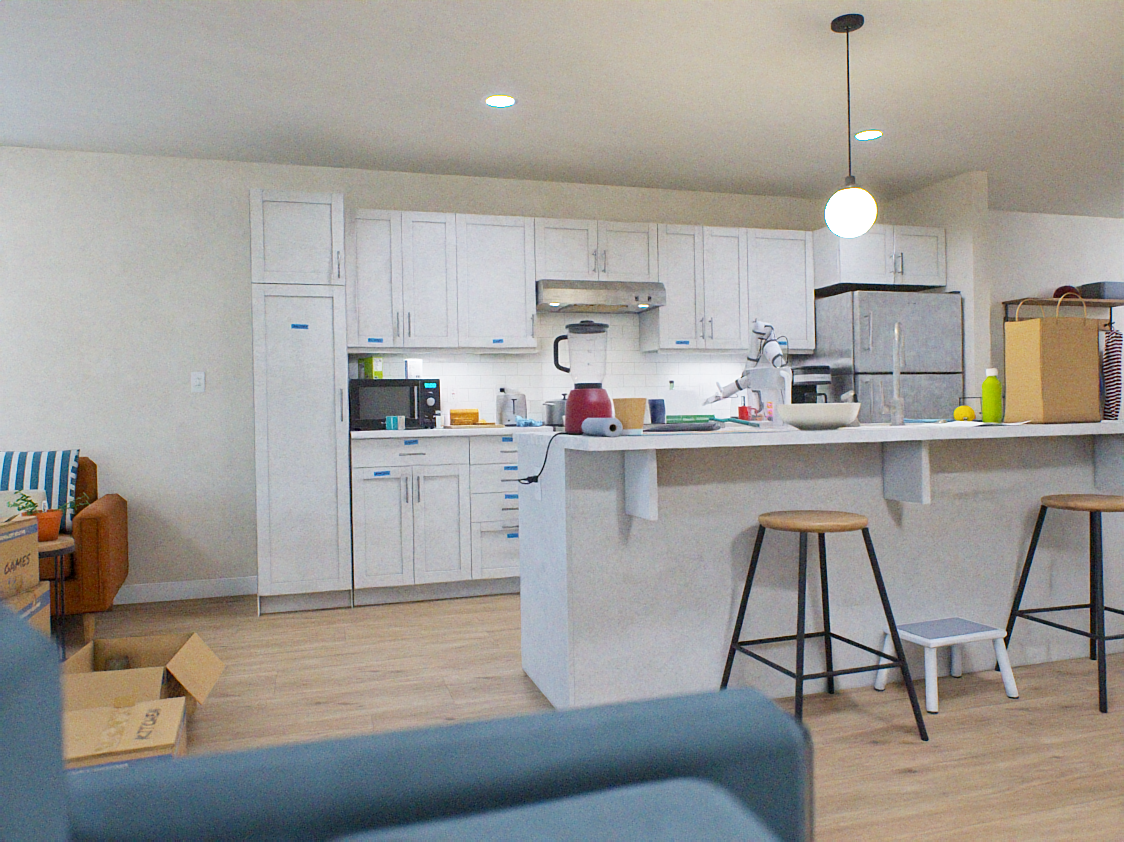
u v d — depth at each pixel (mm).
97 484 4436
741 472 2767
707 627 2731
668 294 5046
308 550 4170
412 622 3942
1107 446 3150
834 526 2404
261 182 4674
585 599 2609
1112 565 3234
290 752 813
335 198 4199
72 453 4126
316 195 4173
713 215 5487
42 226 4361
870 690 2869
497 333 4740
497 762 826
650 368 5349
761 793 883
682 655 2706
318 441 4184
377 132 4211
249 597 4568
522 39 3200
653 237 5009
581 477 2605
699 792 792
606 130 4248
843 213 3034
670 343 5042
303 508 4163
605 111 3980
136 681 2395
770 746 896
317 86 3614
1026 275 6238
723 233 5145
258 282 4094
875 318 4948
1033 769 2222
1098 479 3189
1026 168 5077
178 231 4551
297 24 3043
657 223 5371
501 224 4739
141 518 4498
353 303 4502
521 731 856
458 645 3531
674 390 5028
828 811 2012
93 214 4430
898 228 5190
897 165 4961
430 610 4179
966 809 2009
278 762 791
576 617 2601
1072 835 1878
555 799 817
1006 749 2355
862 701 2762
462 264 4674
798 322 5307
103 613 4252
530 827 725
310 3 2891
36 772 587
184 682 2464
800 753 922
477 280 4706
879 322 4957
